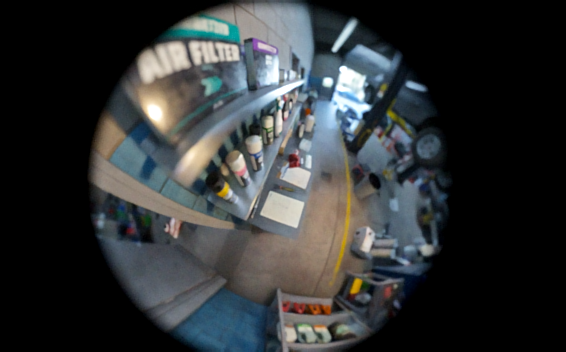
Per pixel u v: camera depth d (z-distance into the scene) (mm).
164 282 302
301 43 651
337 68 2843
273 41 282
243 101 198
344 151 2426
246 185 486
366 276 691
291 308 709
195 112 127
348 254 1180
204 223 474
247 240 1449
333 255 1227
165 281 322
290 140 1269
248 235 1491
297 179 970
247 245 1407
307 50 1161
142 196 132
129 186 89
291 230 748
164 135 89
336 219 1548
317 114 3644
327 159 2246
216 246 1365
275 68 279
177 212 284
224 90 162
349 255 1166
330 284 943
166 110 72
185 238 1365
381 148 2765
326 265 1154
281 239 1453
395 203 1481
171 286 322
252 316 537
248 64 185
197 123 145
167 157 110
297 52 730
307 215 1630
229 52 93
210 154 143
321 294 864
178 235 1371
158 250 650
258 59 176
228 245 1392
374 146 2758
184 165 101
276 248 1382
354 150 2290
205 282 741
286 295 859
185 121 116
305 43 793
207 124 145
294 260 1265
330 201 1728
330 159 2249
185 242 1323
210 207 524
